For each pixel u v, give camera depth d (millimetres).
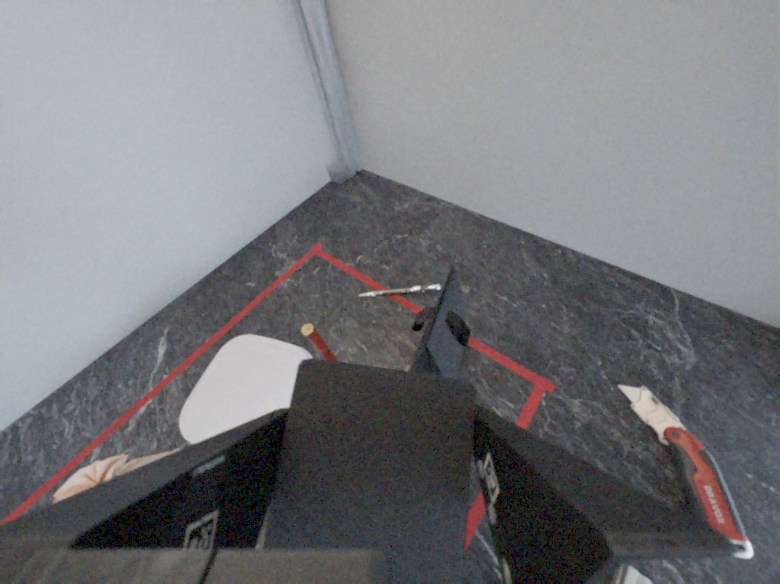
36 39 304
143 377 460
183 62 402
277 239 611
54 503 57
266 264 572
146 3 351
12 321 390
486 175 509
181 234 504
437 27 394
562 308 441
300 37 505
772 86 257
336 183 702
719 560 273
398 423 119
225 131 482
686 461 302
